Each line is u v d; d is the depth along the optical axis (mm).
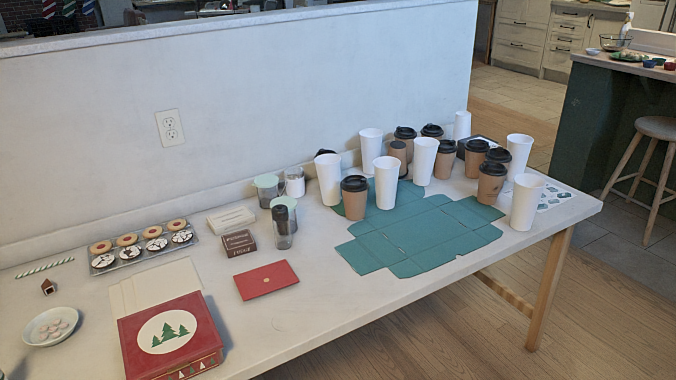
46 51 1080
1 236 1210
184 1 7645
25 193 1196
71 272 1204
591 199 1442
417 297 1114
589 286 2152
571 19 4761
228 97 1374
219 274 1177
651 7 3881
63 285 1157
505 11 5482
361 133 1625
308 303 1071
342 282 1133
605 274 2223
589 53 2563
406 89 1720
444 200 1465
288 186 1501
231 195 1495
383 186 1377
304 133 1570
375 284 1122
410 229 1325
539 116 4221
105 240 1311
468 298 2115
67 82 1137
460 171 1650
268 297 1094
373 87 1637
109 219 1318
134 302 1092
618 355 1788
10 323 1040
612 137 2783
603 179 2941
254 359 929
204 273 1183
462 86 1866
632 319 1954
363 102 1643
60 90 1137
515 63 5560
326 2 6592
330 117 1597
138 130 1279
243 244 1246
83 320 1043
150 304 1083
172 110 1299
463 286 2189
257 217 1419
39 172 1193
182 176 1408
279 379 1754
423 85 1755
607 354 1795
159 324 937
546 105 4491
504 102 4614
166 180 1386
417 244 1258
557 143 2897
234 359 931
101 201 1311
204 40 1267
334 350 1872
